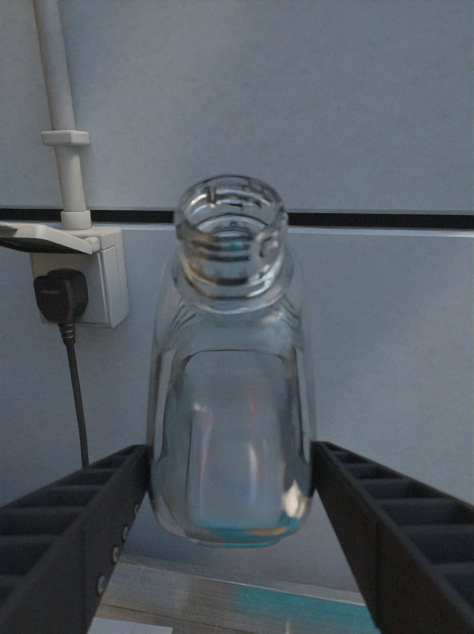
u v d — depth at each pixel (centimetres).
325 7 33.2
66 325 39.8
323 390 44.3
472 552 8.2
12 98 40.2
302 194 38.2
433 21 32.3
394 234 37.9
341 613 43.2
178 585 46.3
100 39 37.1
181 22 35.5
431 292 38.9
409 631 7.3
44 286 37.9
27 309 47.8
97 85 38.4
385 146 35.7
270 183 38.4
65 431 52.8
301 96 35.6
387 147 35.7
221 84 36.4
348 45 33.8
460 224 38.4
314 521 50.2
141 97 38.0
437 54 32.9
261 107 36.5
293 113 36.1
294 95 35.7
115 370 48.4
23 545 7.9
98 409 50.7
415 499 9.8
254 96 36.3
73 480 11.7
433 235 37.3
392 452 45.2
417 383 42.1
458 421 42.6
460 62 32.8
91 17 36.6
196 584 45.7
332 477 12.4
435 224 38.8
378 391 43.2
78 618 8.4
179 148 38.9
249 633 46.7
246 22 34.6
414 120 34.6
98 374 49.0
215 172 39.0
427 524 9.6
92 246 37.7
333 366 43.2
